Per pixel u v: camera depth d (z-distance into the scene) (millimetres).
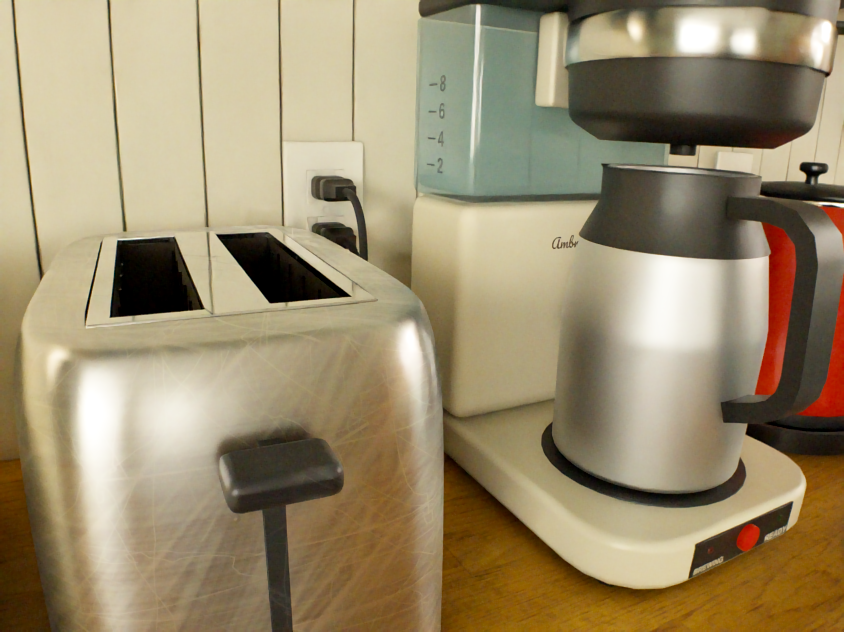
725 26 290
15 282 444
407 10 522
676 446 367
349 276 280
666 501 377
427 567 244
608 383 375
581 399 395
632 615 339
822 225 308
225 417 191
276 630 212
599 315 374
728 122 309
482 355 467
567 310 405
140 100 450
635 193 359
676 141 332
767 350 523
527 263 464
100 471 181
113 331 200
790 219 310
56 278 266
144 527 188
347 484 212
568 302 405
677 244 344
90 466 181
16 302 447
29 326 204
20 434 194
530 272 467
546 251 469
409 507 228
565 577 370
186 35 452
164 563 192
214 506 194
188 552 194
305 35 491
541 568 378
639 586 346
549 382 506
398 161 556
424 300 497
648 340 355
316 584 216
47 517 189
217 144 483
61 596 196
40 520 192
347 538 217
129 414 181
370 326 215
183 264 313
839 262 308
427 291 491
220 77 471
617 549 343
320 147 516
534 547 398
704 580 366
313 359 203
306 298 315
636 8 309
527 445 447
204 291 247
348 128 527
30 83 414
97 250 326
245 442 195
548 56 408
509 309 467
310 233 391
